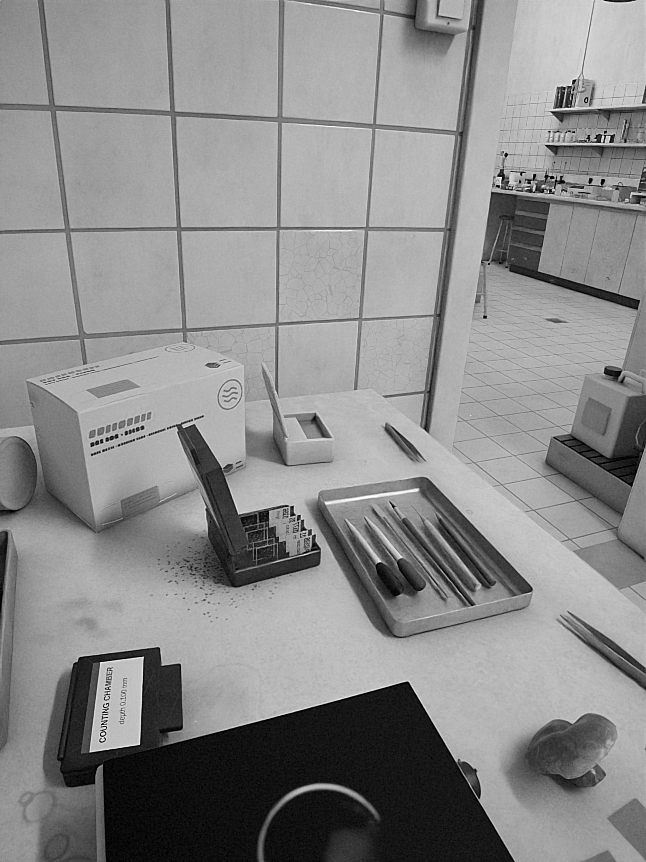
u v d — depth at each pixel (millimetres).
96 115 716
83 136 721
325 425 715
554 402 3021
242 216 837
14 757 337
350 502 614
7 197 718
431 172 916
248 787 268
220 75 749
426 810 261
